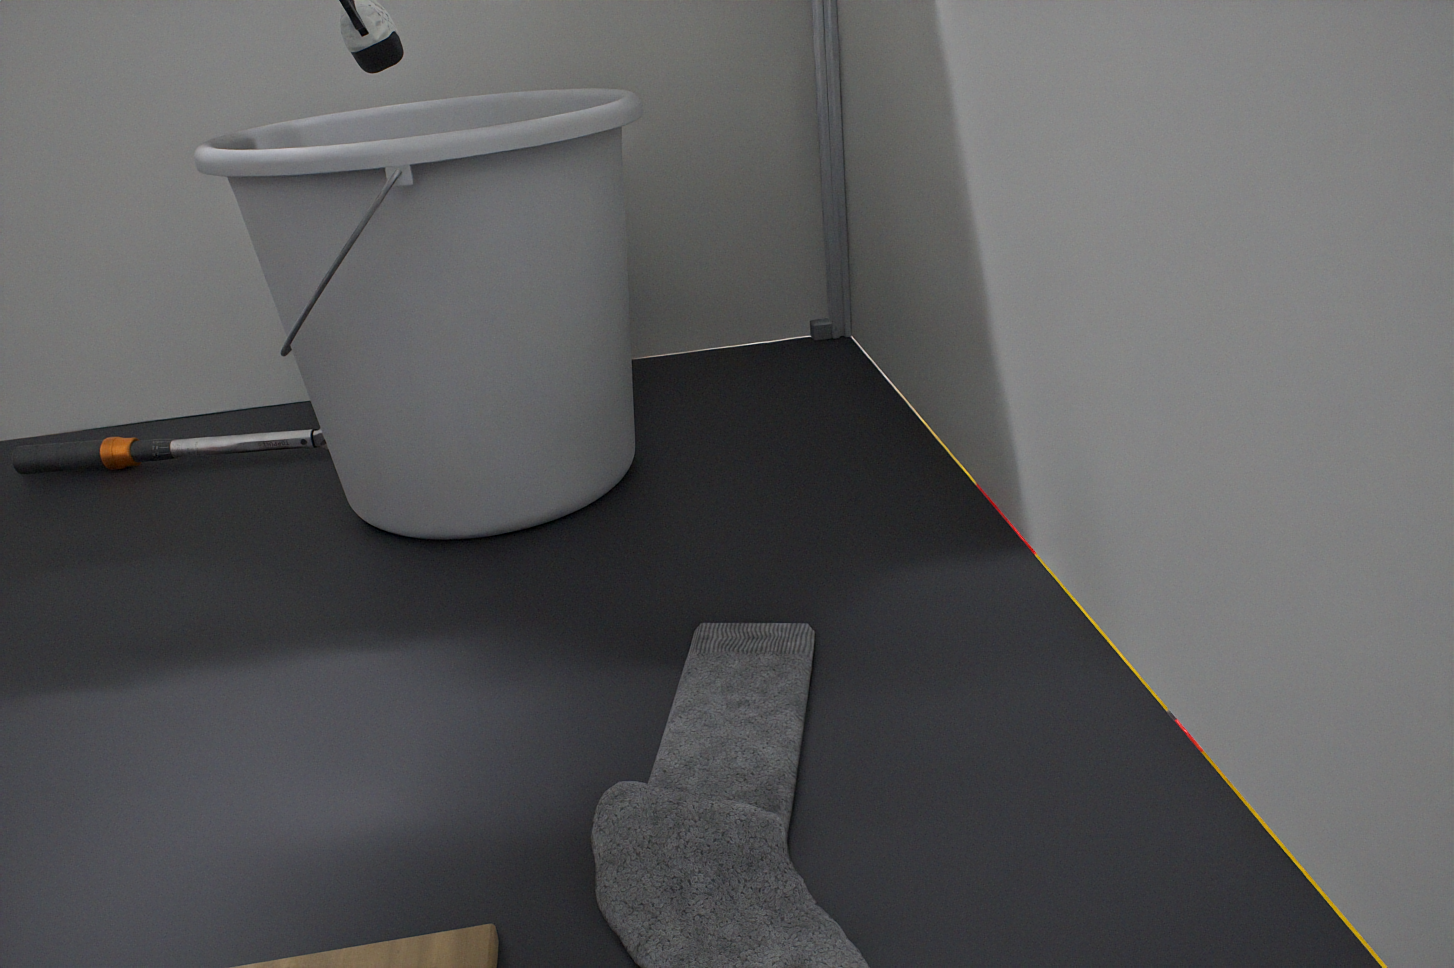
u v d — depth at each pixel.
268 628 0.678
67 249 0.999
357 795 0.523
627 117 0.700
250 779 0.542
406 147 0.609
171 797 0.535
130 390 1.059
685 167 1.041
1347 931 0.399
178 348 1.049
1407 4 0.313
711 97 1.018
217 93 0.963
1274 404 0.404
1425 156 0.314
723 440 0.889
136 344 1.042
